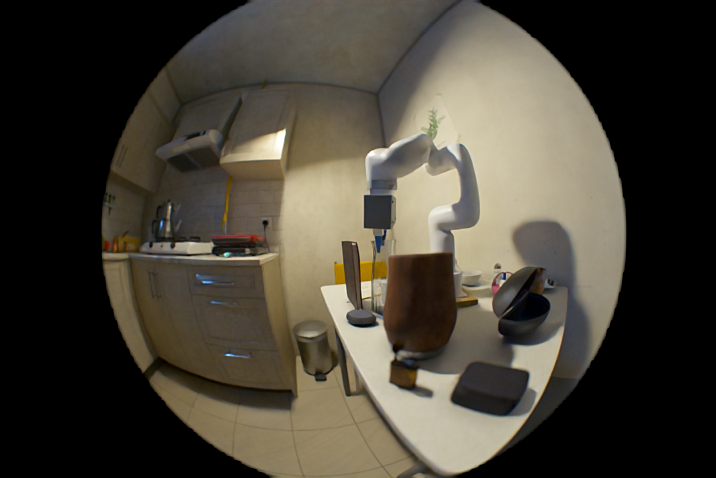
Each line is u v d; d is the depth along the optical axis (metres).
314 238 1.154
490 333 0.208
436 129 0.800
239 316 0.519
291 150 1.122
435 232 0.451
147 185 0.394
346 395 0.621
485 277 0.585
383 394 0.131
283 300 1.008
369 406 0.532
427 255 0.192
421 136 0.424
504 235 0.502
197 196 0.808
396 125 1.210
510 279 0.200
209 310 0.460
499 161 0.480
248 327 0.528
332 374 0.830
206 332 0.425
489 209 0.568
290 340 0.949
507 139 0.411
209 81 0.539
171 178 0.660
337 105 1.291
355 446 0.234
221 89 0.767
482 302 0.358
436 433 0.052
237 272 0.541
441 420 0.069
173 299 0.361
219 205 0.896
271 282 0.724
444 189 0.822
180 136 0.479
